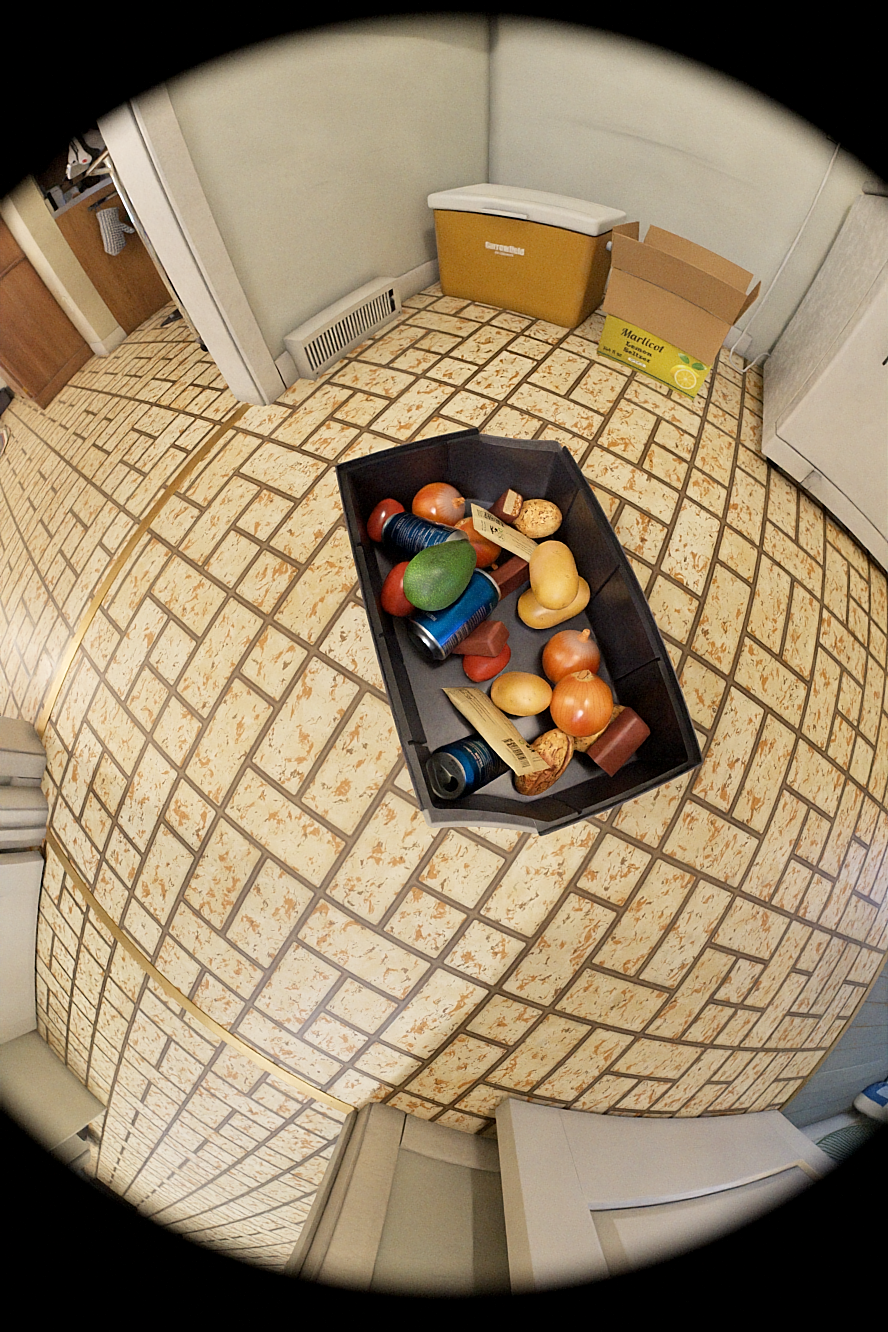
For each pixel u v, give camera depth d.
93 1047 0.326
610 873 0.483
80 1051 0.306
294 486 0.656
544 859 0.494
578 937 0.460
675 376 0.679
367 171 0.384
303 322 0.640
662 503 0.629
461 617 0.472
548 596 0.470
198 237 0.284
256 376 0.632
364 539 0.507
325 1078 0.385
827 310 0.317
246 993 0.433
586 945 0.455
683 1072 0.352
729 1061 0.342
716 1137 0.202
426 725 0.542
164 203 0.183
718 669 0.551
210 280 0.375
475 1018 0.428
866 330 0.214
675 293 0.477
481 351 0.747
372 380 0.728
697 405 0.707
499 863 0.495
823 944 0.393
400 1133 0.302
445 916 0.477
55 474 0.767
